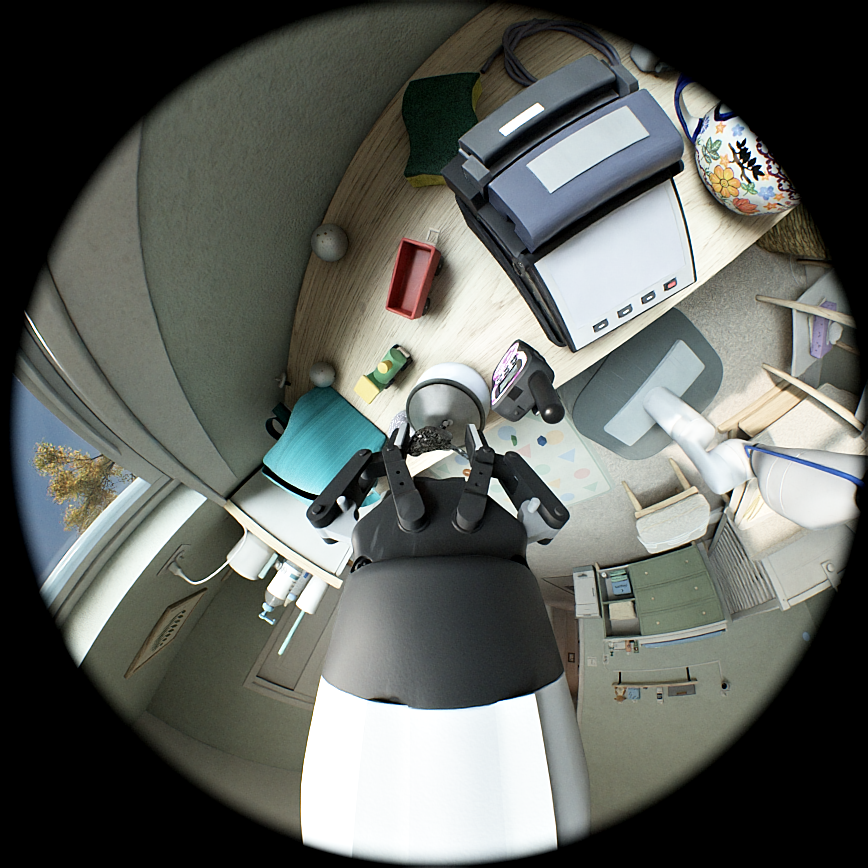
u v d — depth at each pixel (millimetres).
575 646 3333
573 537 1436
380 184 116
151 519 172
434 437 151
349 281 191
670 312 257
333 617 1152
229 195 56
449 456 1224
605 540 1342
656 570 1063
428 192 116
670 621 660
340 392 313
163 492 208
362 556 62
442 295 178
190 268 74
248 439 363
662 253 57
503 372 162
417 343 220
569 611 4325
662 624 698
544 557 1857
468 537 71
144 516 158
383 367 191
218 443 263
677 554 977
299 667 759
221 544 491
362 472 107
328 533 78
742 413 370
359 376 278
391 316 207
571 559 1742
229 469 327
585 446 865
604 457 869
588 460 908
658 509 635
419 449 143
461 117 54
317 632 1022
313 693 656
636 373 375
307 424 262
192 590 347
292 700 528
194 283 86
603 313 99
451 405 165
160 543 169
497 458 125
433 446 152
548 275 92
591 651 1151
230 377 213
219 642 504
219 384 198
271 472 334
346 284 194
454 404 165
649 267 66
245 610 766
